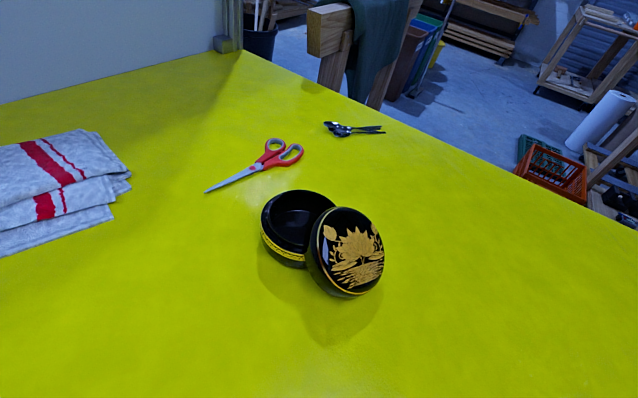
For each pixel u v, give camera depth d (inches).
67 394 11.22
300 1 154.54
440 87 129.03
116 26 25.27
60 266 14.44
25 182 15.79
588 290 19.37
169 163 20.56
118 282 14.40
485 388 14.04
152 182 19.11
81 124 21.70
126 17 25.56
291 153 23.74
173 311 13.93
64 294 13.60
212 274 15.54
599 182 87.33
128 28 26.11
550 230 22.87
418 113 108.07
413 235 19.97
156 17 27.59
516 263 19.88
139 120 23.20
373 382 13.37
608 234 23.81
